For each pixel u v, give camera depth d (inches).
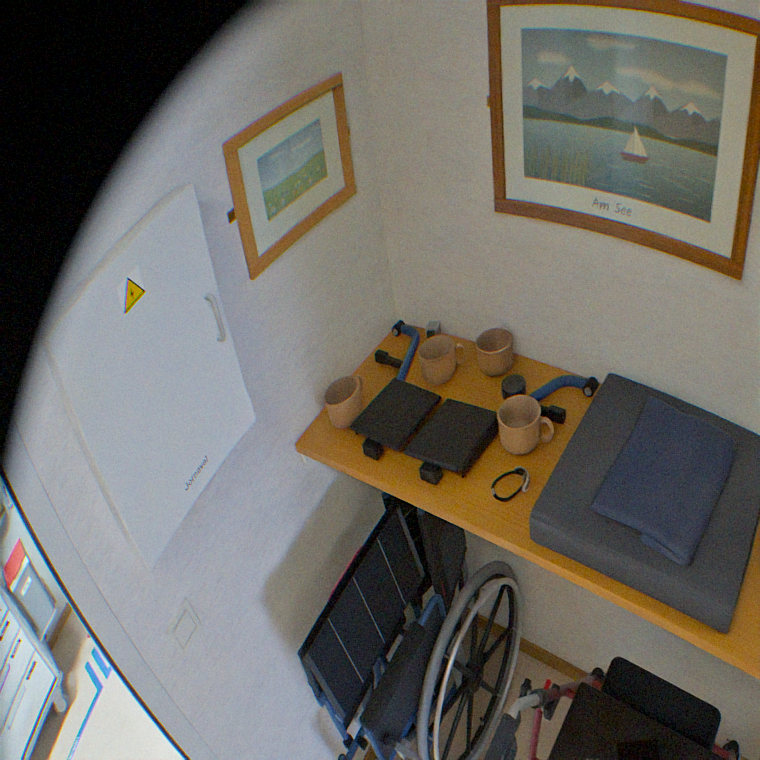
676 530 38.57
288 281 39.28
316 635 47.35
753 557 41.85
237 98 24.73
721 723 76.37
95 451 23.33
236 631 47.09
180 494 32.43
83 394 20.84
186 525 37.41
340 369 50.36
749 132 28.87
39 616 69.34
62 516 24.03
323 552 57.28
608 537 39.15
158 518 30.87
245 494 43.45
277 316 39.74
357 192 42.24
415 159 41.11
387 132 39.68
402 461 45.83
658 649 72.70
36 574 67.25
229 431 35.48
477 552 78.06
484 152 38.67
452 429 45.31
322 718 65.44
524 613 82.34
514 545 41.91
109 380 22.71
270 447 44.74
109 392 23.04
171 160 22.15
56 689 74.39
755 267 36.32
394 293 53.46
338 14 28.40
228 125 25.42
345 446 46.93
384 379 51.17
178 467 31.47
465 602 63.21
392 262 50.63
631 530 39.47
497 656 88.11
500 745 44.01
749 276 37.06
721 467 41.45
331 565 59.33
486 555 77.50
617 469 41.53
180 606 38.85
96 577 28.81
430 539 55.73
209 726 45.99
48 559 24.47
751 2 22.34
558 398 49.35
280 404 44.13
